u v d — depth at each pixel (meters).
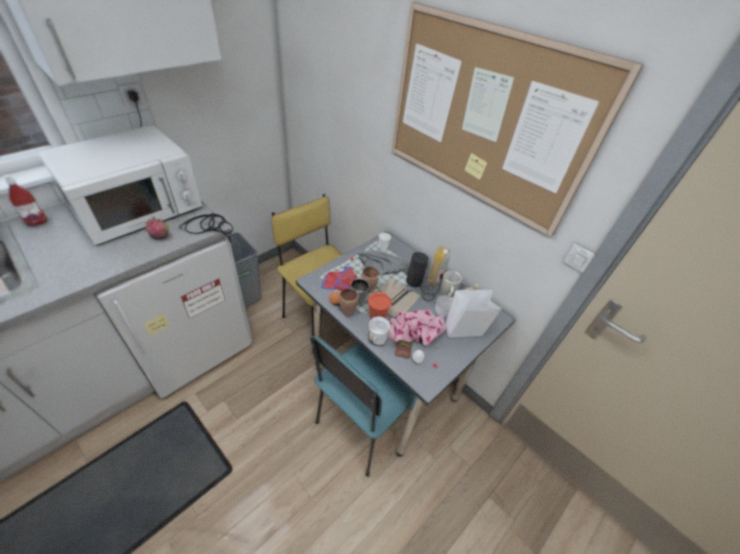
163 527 1.664
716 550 1.482
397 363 1.483
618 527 1.793
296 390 2.167
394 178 1.854
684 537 1.562
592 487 1.817
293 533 1.684
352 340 2.438
